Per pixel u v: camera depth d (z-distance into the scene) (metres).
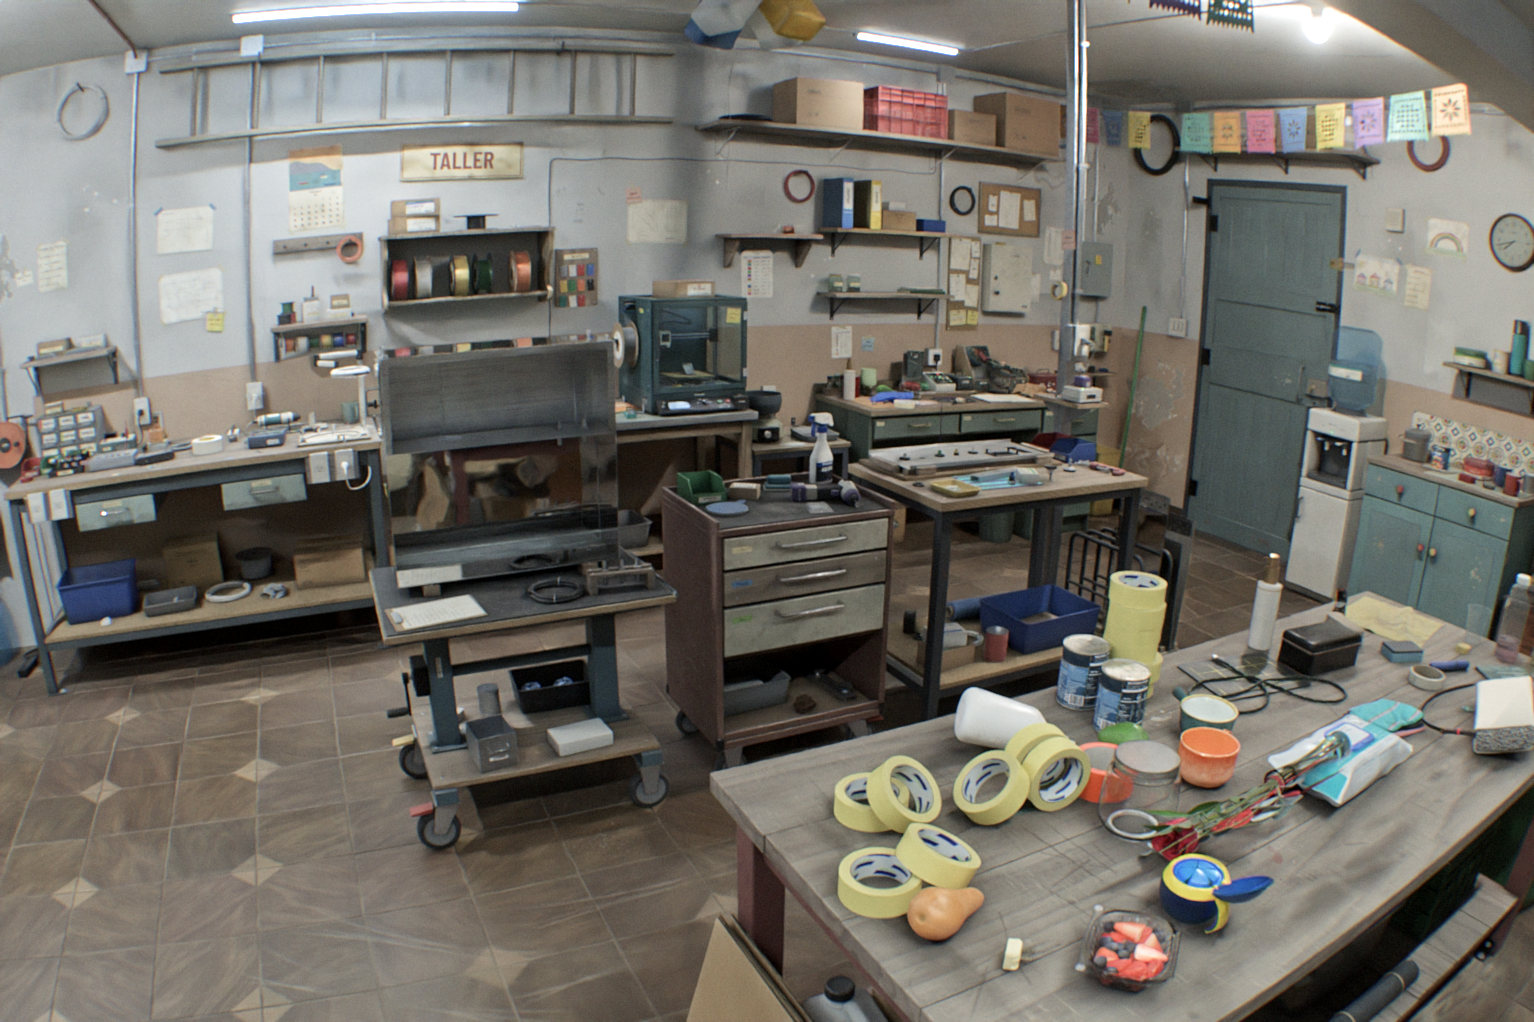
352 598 3.613
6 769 2.519
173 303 3.464
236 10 2.819
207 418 3.682
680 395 4.145
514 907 2.260
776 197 4.625
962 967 1.065
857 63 4.590
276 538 3.979
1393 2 1.893
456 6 3.260
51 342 3.153
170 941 1.932
